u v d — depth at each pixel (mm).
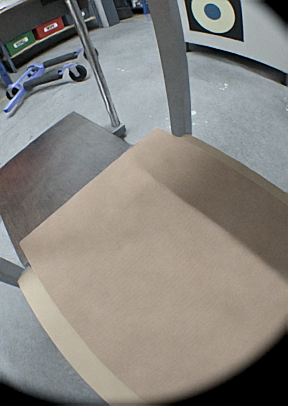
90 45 557
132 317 255
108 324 256
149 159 425
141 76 1164
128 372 198
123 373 198
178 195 359
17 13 2065
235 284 239
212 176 361
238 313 210
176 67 372
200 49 1280
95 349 233
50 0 1964
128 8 2576
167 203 356
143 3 2525
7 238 708
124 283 292
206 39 1036
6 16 1993
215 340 197
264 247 254
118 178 417
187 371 177
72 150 773
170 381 173
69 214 397
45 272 334
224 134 729
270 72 927
